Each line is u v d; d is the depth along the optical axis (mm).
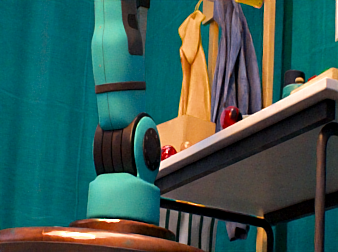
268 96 3517
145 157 2150
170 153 2891
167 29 4894
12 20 4828
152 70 4970
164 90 4818
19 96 4793
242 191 2982
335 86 2041
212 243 3255
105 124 2167
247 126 2342
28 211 4725
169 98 4746
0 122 4715
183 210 3066
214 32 4018
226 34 3608
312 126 2149
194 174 2677
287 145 2460
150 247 1854
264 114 2267
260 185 2889
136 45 2172
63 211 4777
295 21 3659
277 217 3178
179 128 2982
